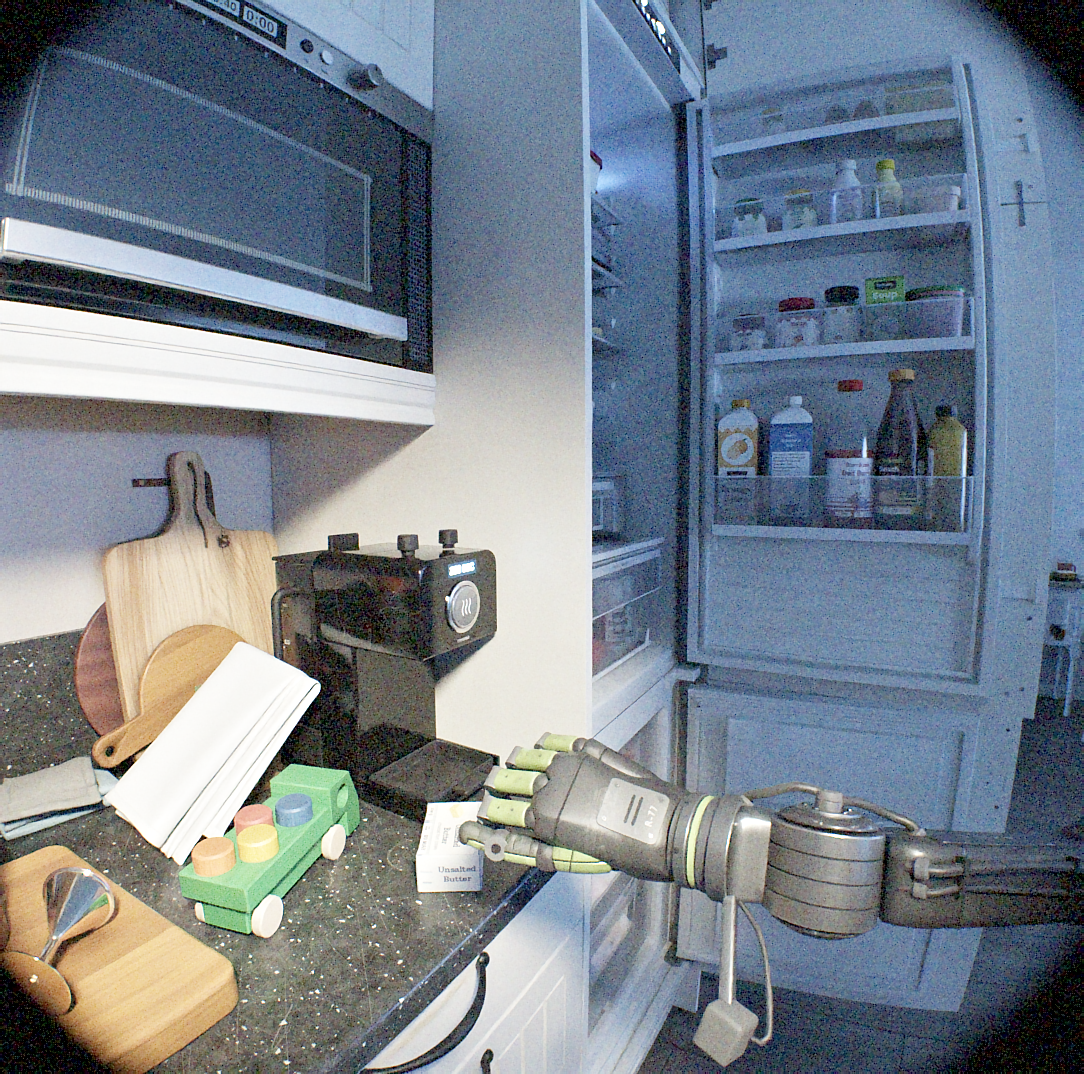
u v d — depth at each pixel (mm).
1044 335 907
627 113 1134
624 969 1181
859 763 1072
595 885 1043
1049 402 913
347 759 722
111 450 783
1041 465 928
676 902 1322
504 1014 591
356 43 646
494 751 799
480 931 511
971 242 885
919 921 296
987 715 1041
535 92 689
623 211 1223
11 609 680
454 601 679
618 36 919
